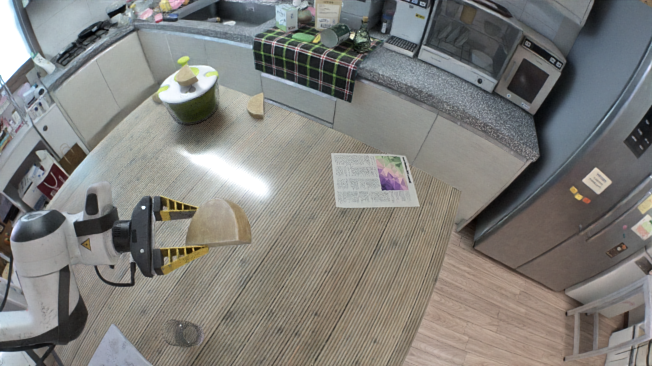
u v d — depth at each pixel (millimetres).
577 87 745
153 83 2129
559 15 741
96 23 1405
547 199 899
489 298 1344
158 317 567
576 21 559
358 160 894
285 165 864
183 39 1455
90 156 844
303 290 651
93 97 1522
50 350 168
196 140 907
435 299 1350
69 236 246
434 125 1120
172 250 340
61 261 205
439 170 1306
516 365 1077
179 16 1396
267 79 1426
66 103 1287
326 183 835
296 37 1164
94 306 541
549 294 1329
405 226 768
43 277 171
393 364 550
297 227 748
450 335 1229
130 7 1506
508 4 906
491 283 1399
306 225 753
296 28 1237
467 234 1588
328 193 815
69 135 1420
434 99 999
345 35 1117
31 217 183
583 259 947
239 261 680
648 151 384
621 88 412
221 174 830
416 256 717
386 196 822
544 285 1371
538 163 1027
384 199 815
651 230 490
